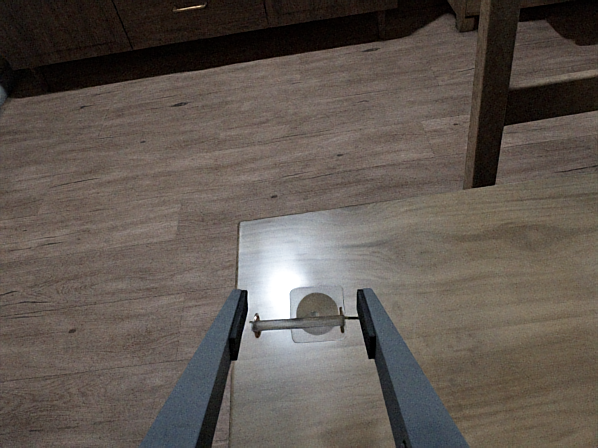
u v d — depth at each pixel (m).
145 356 1.123
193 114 1.799
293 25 2.197
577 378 0.232
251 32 2.204
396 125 1.594
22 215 1.531
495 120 0.548
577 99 0.548
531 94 0.538
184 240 1.362
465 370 0.242
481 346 0.250
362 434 0.227
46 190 1.603
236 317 0.148
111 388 1.078
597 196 0.308
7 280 1.346
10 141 1.842
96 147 1.736
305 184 1.455
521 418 0.223
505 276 0.276
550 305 0.260
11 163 1.739
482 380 0.237
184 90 1.927
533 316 0.257
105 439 1.000
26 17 1.785
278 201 1.420
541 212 0.305
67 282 1.312
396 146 1.521
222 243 1.335
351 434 0.228
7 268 1.378
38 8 1.765
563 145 1.426
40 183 1.633
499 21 0.474
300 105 1.747
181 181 1.541
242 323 0.152
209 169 1.564
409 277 0.285
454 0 1.939
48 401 1.076
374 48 1.959
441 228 0.307
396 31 2.033
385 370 0.122
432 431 0.097
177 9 1.778
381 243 0.305
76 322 1.216
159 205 1.477
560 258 0.280
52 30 1.829
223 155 1.605
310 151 1.559
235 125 1.714
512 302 0.264
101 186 1.578
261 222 0.331
